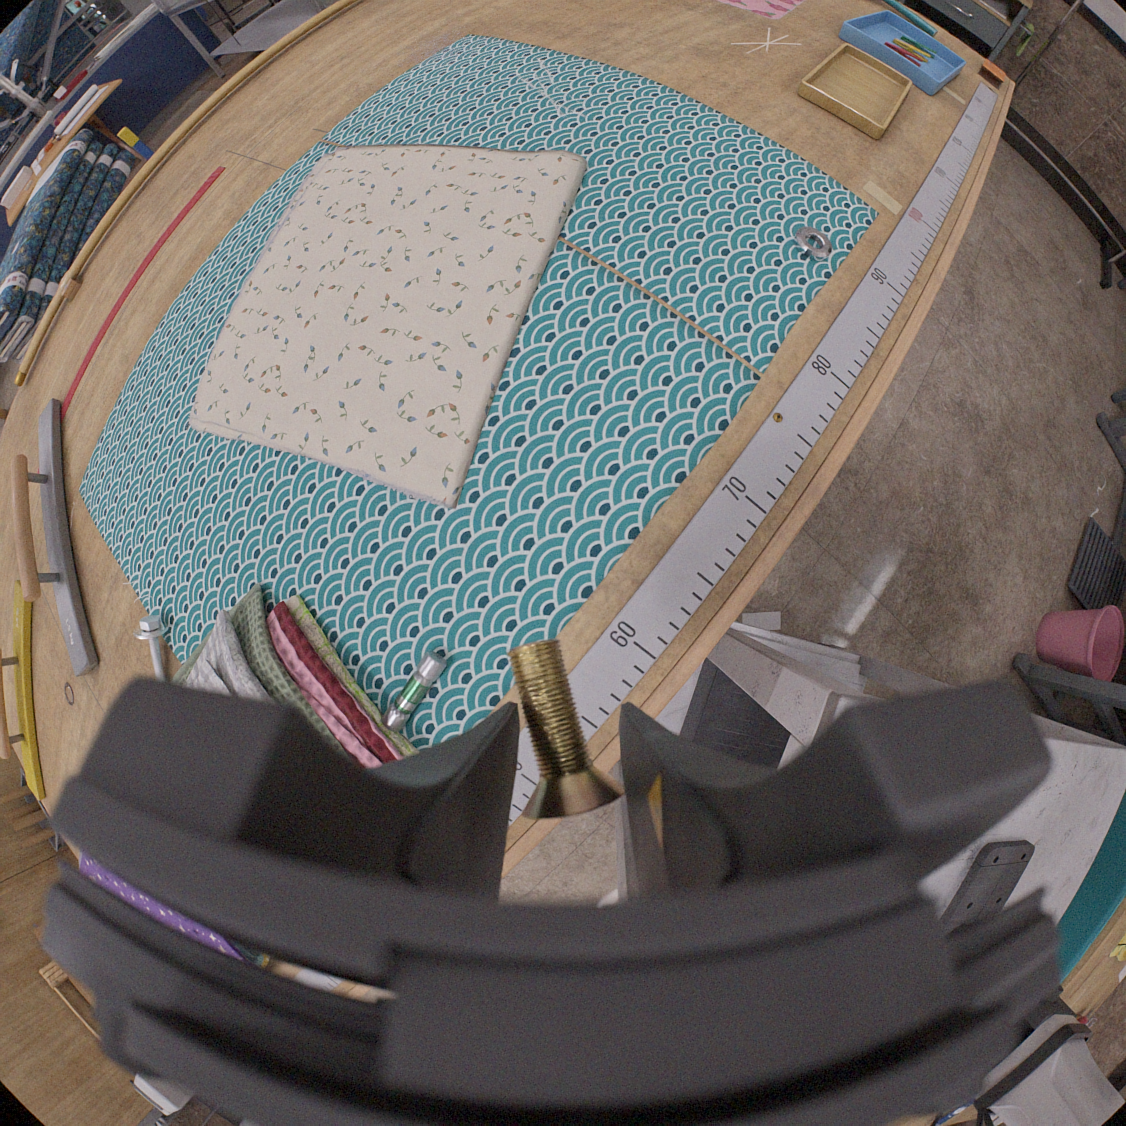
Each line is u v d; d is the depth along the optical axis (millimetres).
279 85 299
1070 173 793
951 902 212
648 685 268
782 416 264
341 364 278
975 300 1012
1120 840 272
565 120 276
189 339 292
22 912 529
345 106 290
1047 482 992
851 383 261
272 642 264
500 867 103
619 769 885
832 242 263
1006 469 1005
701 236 269
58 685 301
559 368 273
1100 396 967
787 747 269
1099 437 969
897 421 1031
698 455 268
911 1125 238
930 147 257
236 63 1225
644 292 271
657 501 269
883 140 260
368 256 279
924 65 252
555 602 271
